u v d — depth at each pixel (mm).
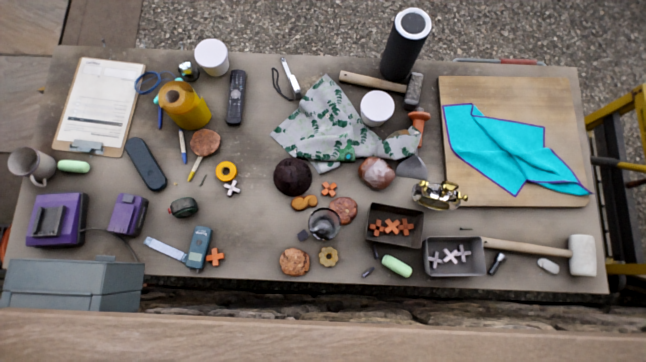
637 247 1479
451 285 1032
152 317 582
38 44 2099
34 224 984
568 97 1155
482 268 988
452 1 2195
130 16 2147
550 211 1085
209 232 1036
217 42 1124
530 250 1026
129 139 1101
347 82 1166
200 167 1106
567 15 2182
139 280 848
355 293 1790
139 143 1098
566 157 1107
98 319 574
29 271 704
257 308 1116
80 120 1132
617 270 1529
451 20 2159
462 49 2119
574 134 1125
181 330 571
